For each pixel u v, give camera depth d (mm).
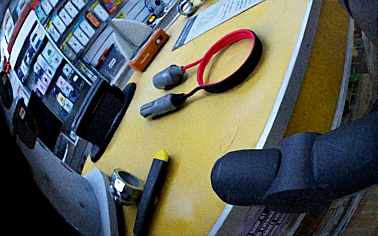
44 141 941
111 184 144
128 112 337
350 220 561
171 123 225
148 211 127
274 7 259
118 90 383
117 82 1573
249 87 188
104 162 267
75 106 1503
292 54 180
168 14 2028
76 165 1296
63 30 1416
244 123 161
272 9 259
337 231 409
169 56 383
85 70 1581
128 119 315
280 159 63
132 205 154
